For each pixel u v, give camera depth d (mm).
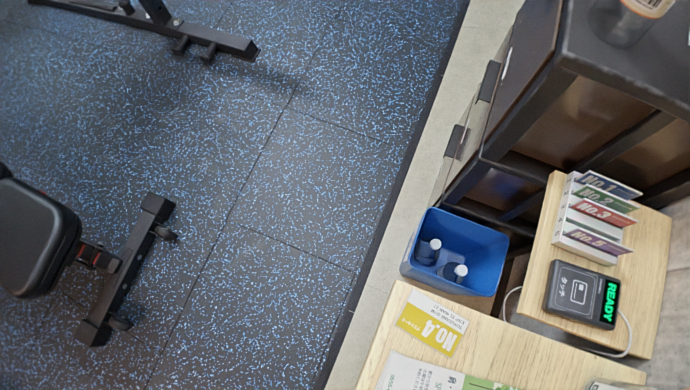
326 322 1118
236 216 1235
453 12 1509
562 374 432
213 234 1216
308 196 1253
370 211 1231
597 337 445
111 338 1107
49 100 1420
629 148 442
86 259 1056
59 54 1503
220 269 1177
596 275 450
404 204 1236
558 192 511
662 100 341
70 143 1346
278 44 1468
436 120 1339
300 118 1353
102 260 1065
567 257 481
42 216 765
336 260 1180
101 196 1269
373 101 1370
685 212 468
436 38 1463
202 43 1450
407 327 455
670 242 482
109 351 1094
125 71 1450
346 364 1077
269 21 1511
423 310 461
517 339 449
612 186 462
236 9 1540
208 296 1150
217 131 1343
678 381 361
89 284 1165
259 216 1233
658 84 339
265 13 1527
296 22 1505
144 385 1060
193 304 1142
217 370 1076
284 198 1252
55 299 1148
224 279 1167
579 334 448
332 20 1505
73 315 1131
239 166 1295
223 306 1139
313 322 1119
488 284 889
